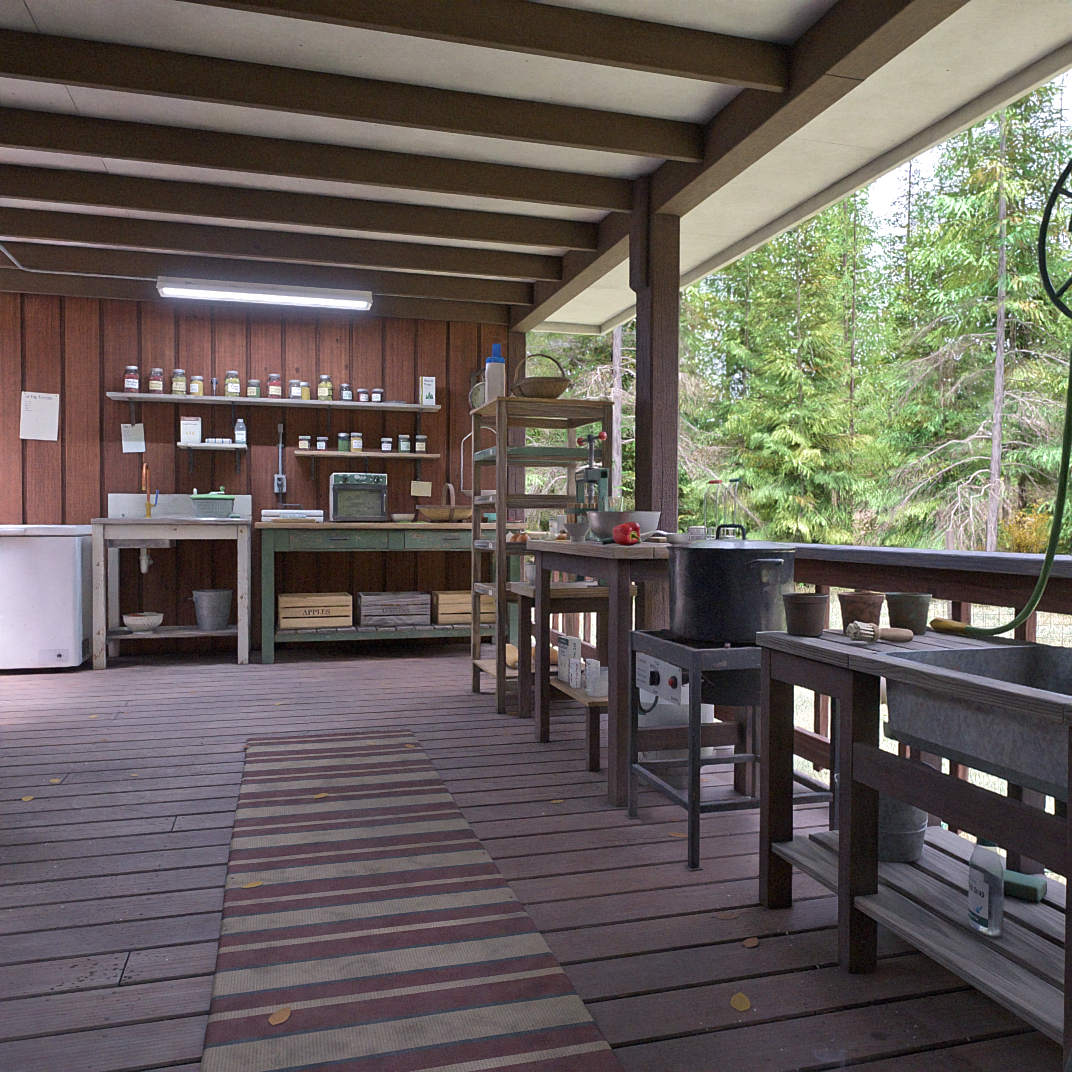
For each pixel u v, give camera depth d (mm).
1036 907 1714
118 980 1724
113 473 5801
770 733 2045
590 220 4650
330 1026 1557
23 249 5046
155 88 2971
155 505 5782
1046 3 2689
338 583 6205
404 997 1653
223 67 3028
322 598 5671
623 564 2762
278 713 4107
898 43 2569
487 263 5150
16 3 2713
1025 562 2003
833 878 1849
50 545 5098
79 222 4570
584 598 4110
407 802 2797
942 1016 1610
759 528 24281
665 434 4023
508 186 3926
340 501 5795
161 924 1963
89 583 5468
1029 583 2114
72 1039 1528
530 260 5219
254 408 6029
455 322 6387
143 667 5370
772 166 3933
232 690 4667
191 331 5911
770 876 2053
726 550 2358
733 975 1753
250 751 3402
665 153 3470
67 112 3440
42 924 1961
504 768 3212
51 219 4535
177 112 3434
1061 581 2027
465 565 6445
